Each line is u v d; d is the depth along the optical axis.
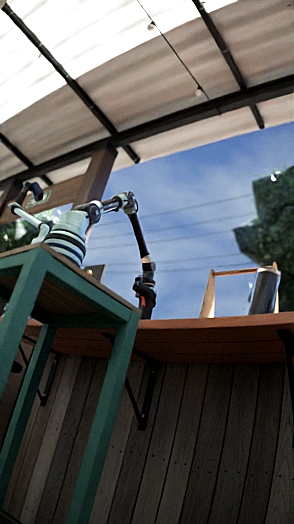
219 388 1.175
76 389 1.550
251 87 2.212
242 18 1.913
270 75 2.195
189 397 1.221
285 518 0.754
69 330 1.285
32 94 2.940
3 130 3.438
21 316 0.686
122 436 1.266
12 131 3.384
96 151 2.864
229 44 2.102
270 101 2.349
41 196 1.566
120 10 2.084
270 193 8.546
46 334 1.136
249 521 0.807
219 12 1.906
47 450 1.409
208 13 1.935
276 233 8.301
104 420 0.781
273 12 1.798
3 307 8.126
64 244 1.012
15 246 8.242
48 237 1.032
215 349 1.083
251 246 8.810
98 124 3.021
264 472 0.892
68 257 0.995
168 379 1.322
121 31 2.206
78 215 1.099
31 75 2.756
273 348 0.972
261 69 2.148
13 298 0.707
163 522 0.944
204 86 2.405
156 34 2.169
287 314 0.812
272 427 0.976
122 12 2.107
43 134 3.296
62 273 0.798
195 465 1.034
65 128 3.168
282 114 2.415
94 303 0.870
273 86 2.078
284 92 2.030
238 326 0.877
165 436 1.170
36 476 1.342
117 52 2.372
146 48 2.285
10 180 3.708
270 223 8.470
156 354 1.291
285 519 0.752
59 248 1.002
